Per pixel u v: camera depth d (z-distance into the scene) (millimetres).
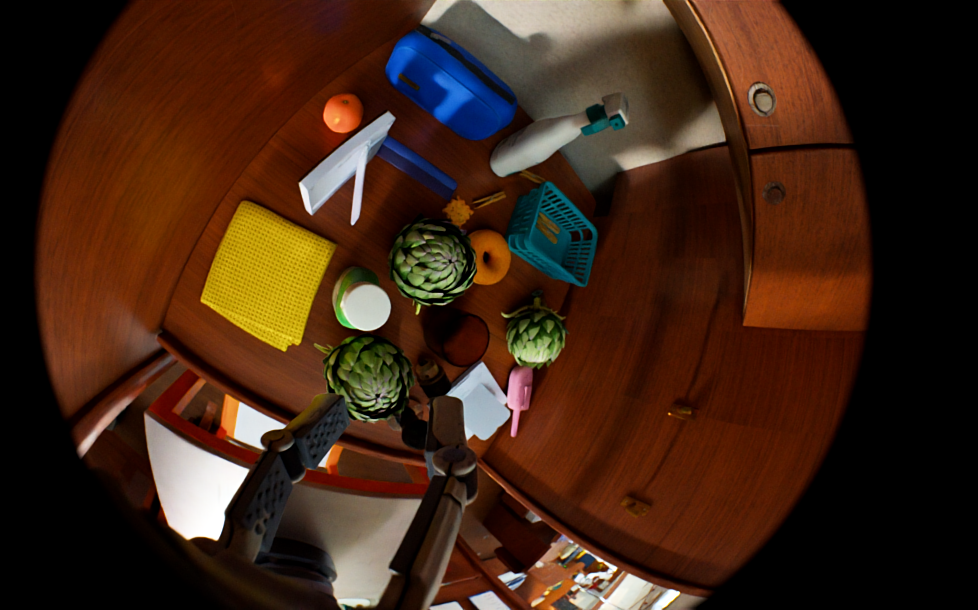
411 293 286
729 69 54
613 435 306
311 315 318
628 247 495
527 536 1248
